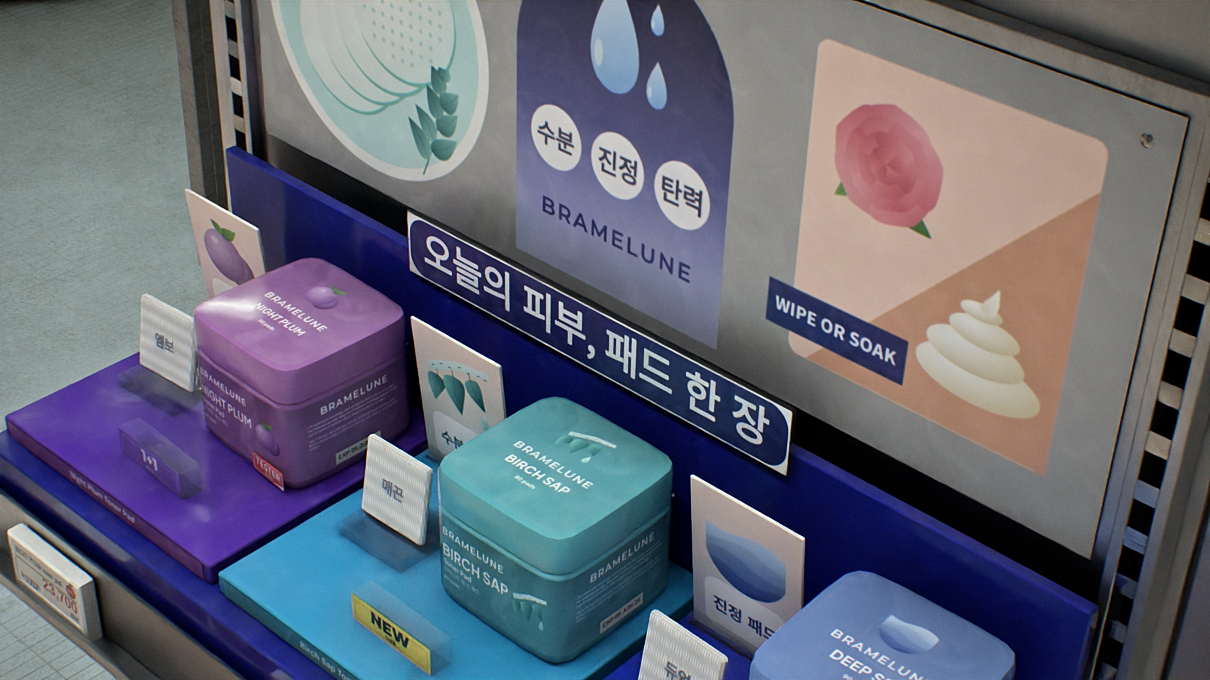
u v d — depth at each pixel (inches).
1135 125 28.60
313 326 40.37
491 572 36.35
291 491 40.77
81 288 148.48
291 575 38.48
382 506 39.27
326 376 39.71
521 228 39.77
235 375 40.25
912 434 34.26
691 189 35.76
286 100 43.95
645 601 37.62
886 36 31.18
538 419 37.72
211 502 40.40
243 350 39.63
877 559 34.95
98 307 146.23
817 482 35.24
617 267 38.12
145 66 182.84
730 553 35.62
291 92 43.69
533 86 37.75
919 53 30.85
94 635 41.57
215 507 40.26
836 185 33.20
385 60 40.77
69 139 169.55
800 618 32.97
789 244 34.54
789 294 35.04
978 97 30.38
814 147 33.21
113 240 154.86
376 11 40.32
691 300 36.97
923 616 33.09
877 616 33.06
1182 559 31.78
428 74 39.93
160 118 173.65
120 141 169.56
